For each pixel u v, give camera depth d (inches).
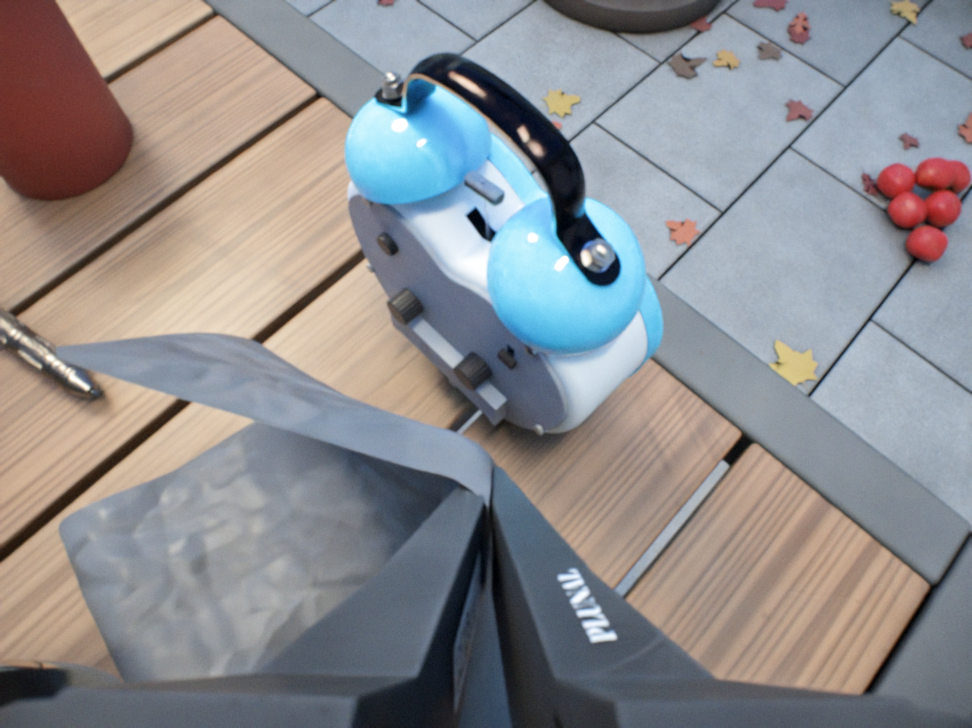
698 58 54.64
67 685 7.11
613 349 7.99
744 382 11.81
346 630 2.98
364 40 54.93
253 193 13.26
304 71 14.62
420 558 3.59
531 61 54.29
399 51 54.50
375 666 2.75
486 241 8.18
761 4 57.58
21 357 11.17
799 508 10.92
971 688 9.84
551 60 54.38
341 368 11.77
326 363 11.81
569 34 55.65
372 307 12.27
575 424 8.66
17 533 10.55
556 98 52.54
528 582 3.38
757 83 53.88
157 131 13.90
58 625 9.97
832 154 51.01
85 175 12.91
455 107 7.55
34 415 11.31
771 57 55.14
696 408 11.62
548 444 11.31
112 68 14.59
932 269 46.98
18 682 6.71
